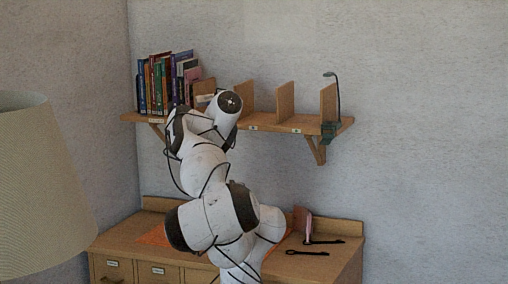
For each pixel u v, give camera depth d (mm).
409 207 2443
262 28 2489
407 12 2286
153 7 2633
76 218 1296
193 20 2583
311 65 2453
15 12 2127
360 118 2432
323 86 2455
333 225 2531
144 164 2818
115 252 2443
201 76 2527
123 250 2438
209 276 2337
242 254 1656
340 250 2395
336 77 2224
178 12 2598
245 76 2558
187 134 1777
